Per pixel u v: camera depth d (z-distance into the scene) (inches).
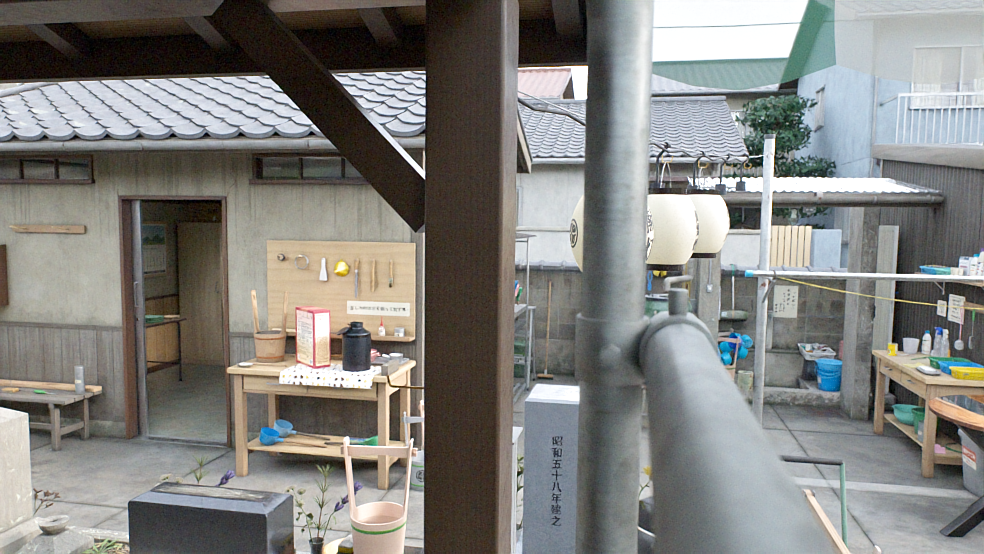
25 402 235.58
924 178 254.62
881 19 38.04
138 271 228.13
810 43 38.68
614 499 20.52
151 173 219.58
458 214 35.22
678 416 10.80
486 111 34.52
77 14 41.37
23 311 233.06
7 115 220.04
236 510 104.28
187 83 258.55
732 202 250.68
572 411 95.49
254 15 37.84
